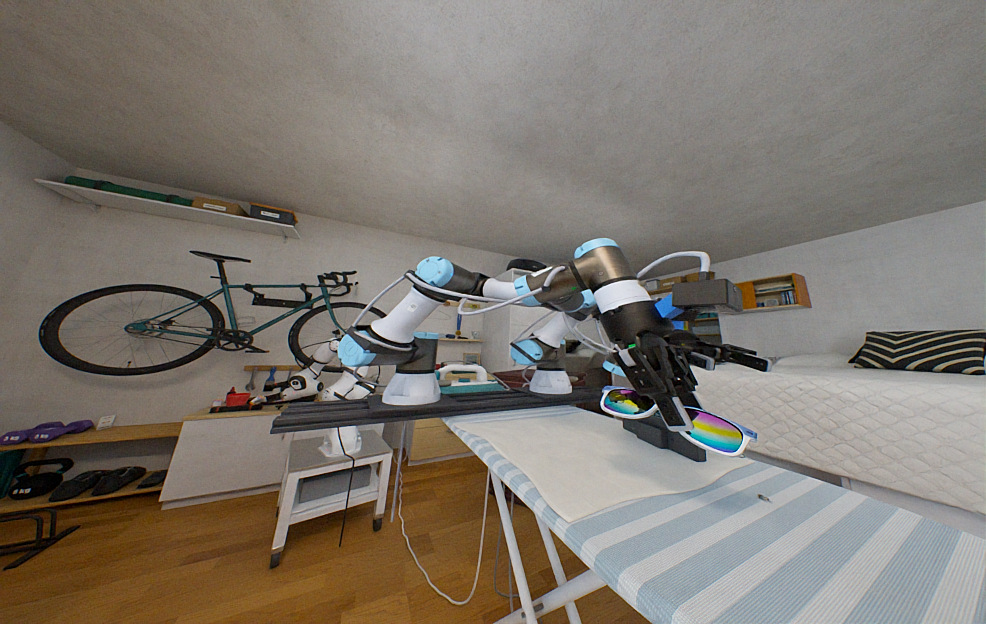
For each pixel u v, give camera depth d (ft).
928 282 6.376
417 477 5.687
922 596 0.569
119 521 4.072
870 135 4.277
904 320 6.584
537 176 5.512
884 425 2.789
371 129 4.425
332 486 3.961
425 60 3.335
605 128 4.280
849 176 5.256
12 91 3.912
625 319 0.998
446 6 2.801
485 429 1.647
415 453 6.179
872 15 2.781
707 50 3.142
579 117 4.091
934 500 2.488
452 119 4.188
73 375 5.094
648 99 3.770
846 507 0.899
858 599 0.557
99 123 4.453
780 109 3.868
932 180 5.307
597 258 1.170
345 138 4.634
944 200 5.960
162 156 5.215
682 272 11.584
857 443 2.920
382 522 4.212
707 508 0.871
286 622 2.667
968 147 4.464
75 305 4.722
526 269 8.646
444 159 5.086
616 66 3.345
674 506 0.878
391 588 3.071
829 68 3.302
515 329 7.541
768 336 8.773
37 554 3.415
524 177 5.555
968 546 0.726
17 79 3.726
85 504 4.463
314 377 5.099
